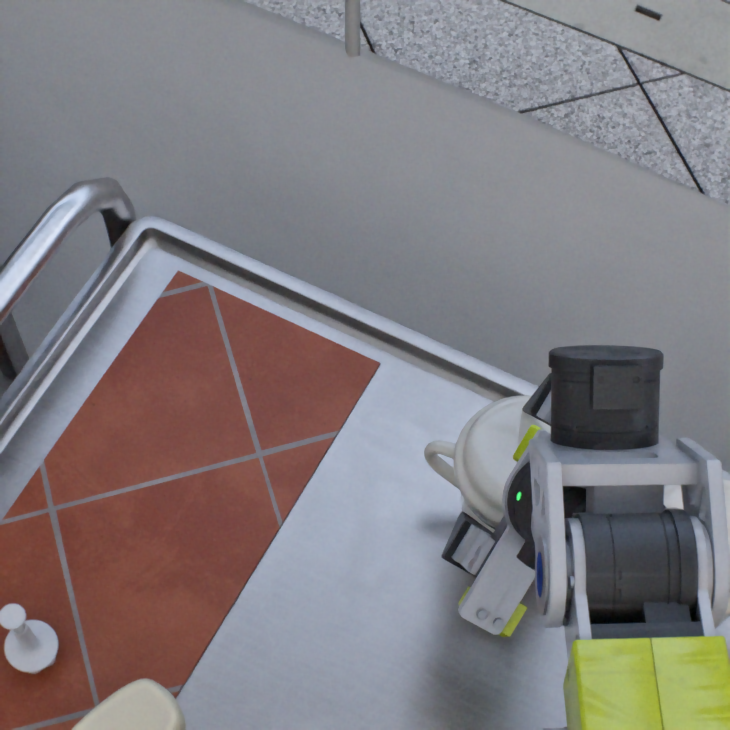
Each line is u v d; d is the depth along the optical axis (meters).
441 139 1.032
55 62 1.197
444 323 1.233
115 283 1.064
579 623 0.595
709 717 0.560
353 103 1.051
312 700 0.906
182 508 0.971
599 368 0.664
